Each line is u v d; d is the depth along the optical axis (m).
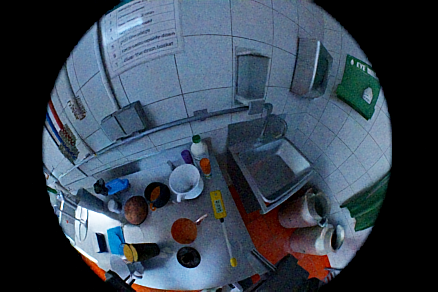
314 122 0.582
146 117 0.297
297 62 0.286
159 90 0.263
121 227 0.221
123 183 0.337
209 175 0.389
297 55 0.262
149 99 0.268
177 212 0.313
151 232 0.243
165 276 0.119
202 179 0.415
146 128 0.335
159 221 0.281
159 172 0.445
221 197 0.337
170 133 0.395
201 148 0.365
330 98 0.368
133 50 0.132
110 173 0.369
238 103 0.392
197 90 0.312
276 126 0.597
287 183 0.496
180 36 0.160
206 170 0.348
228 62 0.267
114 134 0.240
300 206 0.579
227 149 0.597
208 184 0.397
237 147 0.568
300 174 0.483
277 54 0.265
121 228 0.217
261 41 0.219
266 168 0.591
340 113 0.327
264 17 0.132
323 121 0.494
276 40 0.213
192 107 0.352
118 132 0.244
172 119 0.355
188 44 0.190
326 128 0.482
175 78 0.256
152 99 0.273
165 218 0.292
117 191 0.314
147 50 0.154
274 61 0.290
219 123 0.450
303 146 0.760
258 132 0.573
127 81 0.191
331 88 0.326
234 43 0.218
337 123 0.374
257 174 0.568
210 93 0.335
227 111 0.363
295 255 0.463
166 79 0.247
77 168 0.210
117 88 0.186
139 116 0.252
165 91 0.273
